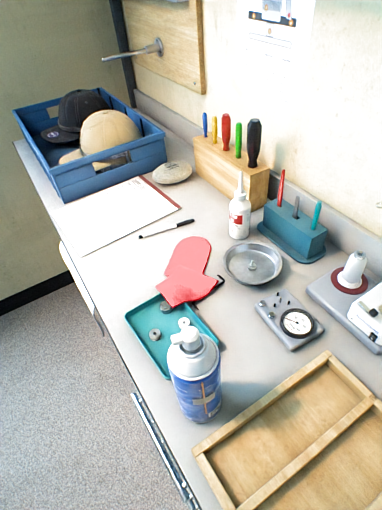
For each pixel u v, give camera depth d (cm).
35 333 160.7
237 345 56.0
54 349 153.8
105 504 110.2
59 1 107.9
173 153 105.2
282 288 64.0
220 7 72.0
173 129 114.6
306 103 63.8
